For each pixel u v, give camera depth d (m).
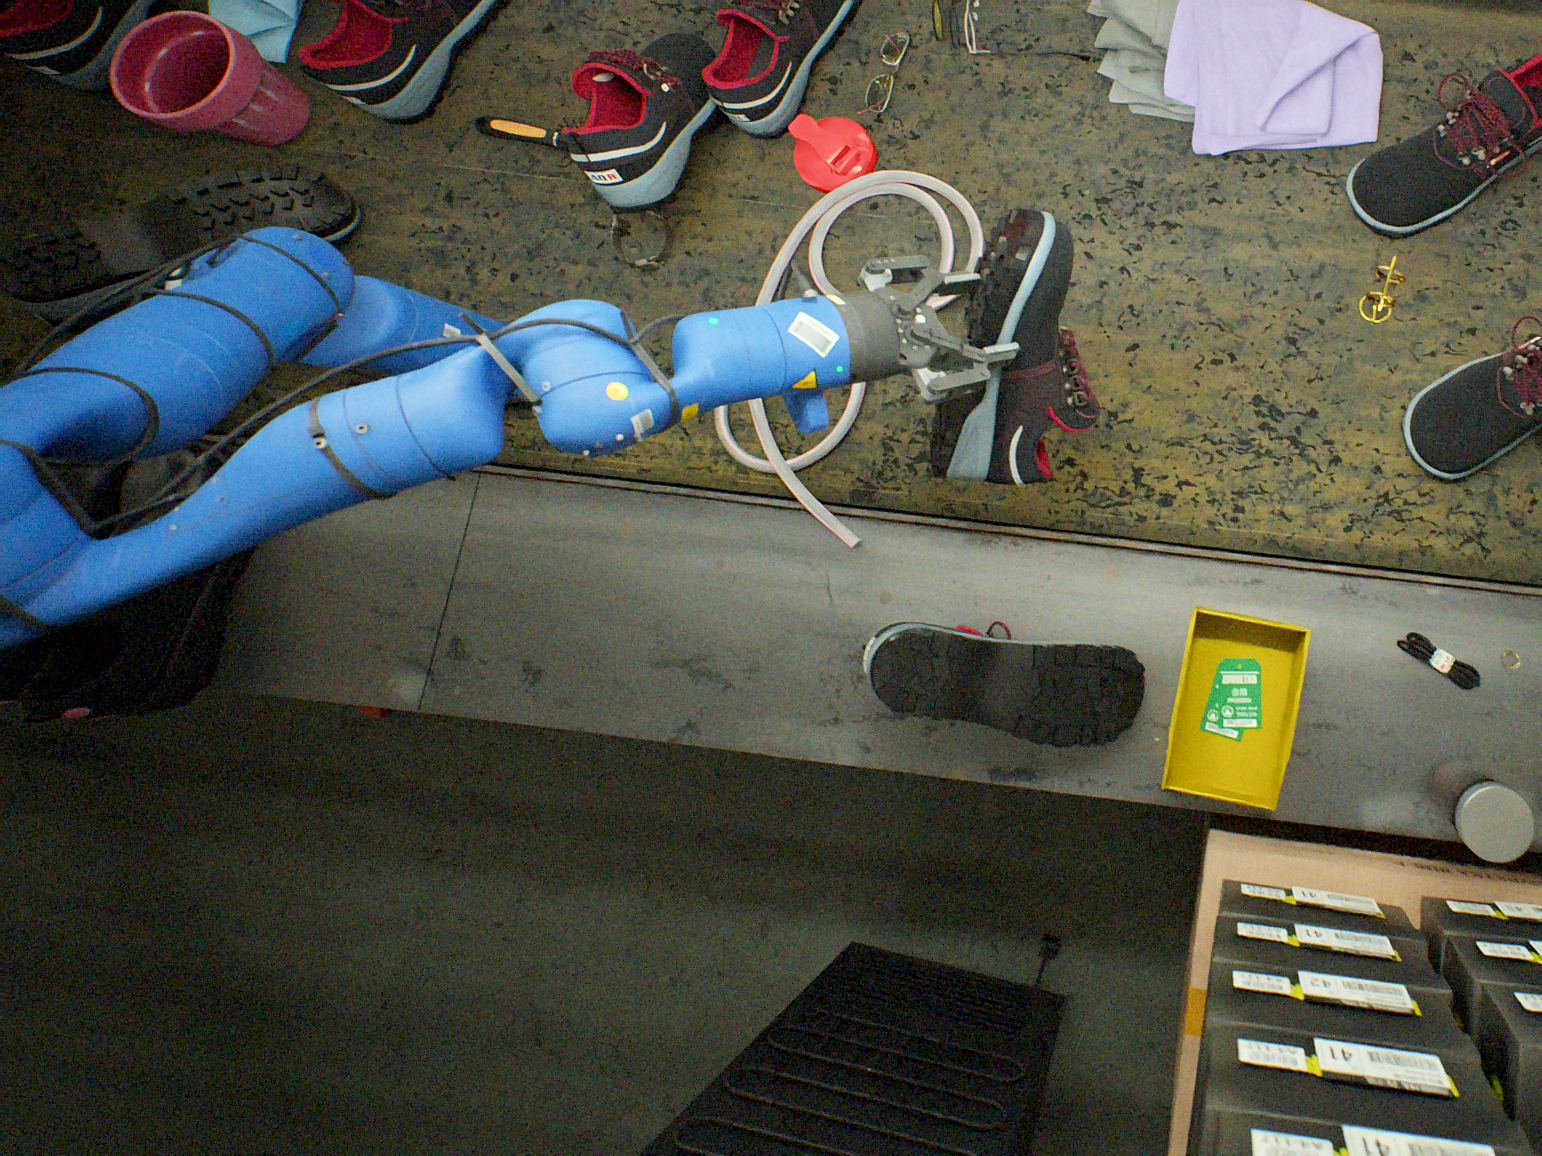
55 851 1.826
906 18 1.289
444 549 1.169
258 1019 1.769
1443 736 1.116
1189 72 1.233
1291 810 1.104
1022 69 1.273
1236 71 1.235
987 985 1.710
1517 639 1.134
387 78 1.197
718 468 1.183
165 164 1.264
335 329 0.947
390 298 0.972
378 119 1.272
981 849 1.805
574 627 1.151
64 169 1.264
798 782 1.830
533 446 1.191
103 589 0.554
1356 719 1.121
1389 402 1.187
